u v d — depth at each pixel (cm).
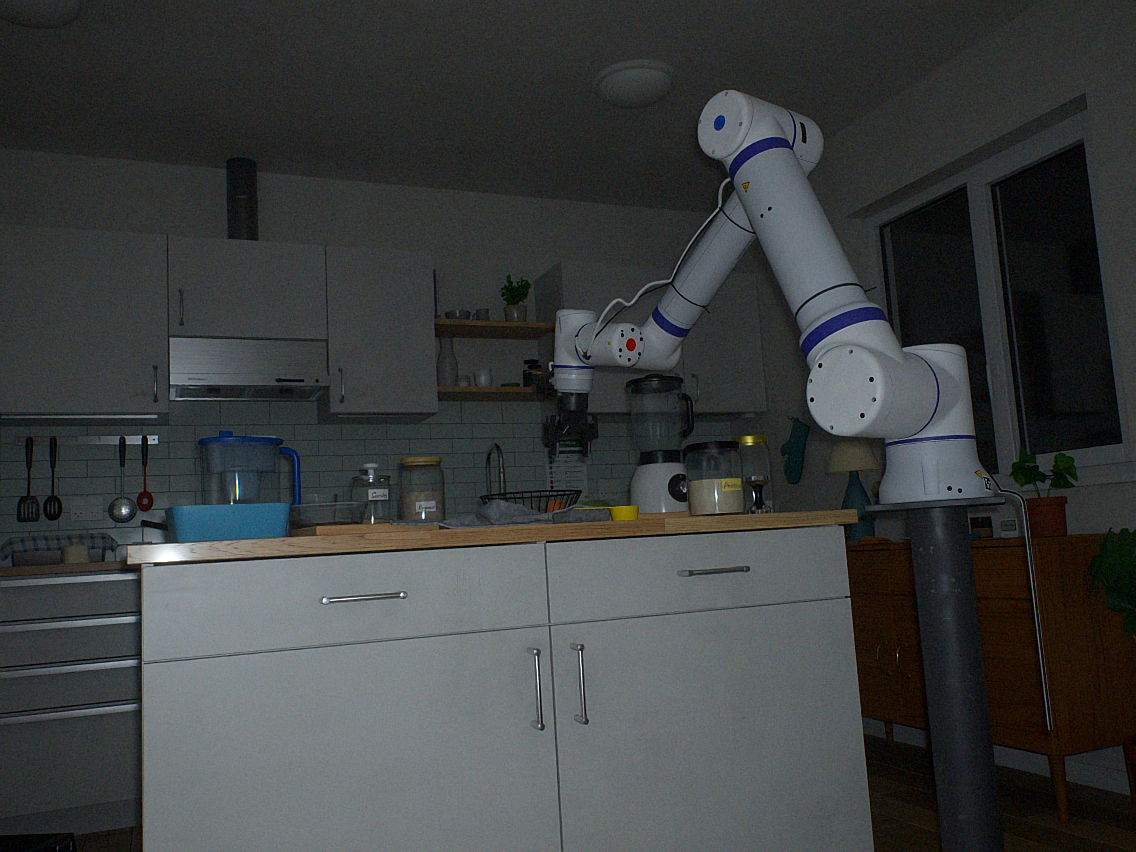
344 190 441.4
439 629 168.3
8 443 375.2
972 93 352.7
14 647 317.8
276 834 153.9
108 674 327.2
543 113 386.3
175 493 395.8
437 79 353.6
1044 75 324.1
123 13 300.4
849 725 198.2
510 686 171.8
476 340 456.4
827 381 166.9
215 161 413.5
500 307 463.3
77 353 357.7
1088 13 308.7
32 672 315.9
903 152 385.5
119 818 329.1
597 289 445.0
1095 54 306.5
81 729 322.0
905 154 384.5
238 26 311.3
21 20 287.3
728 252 213.2
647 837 178.0
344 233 438.7
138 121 372.8
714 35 334.3
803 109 397.0
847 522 202.4
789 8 320.1
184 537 164.8
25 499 372.1
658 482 237.8
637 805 178.1
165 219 409.7
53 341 355.1
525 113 385.4
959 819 168.4
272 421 414.4
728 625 190.5
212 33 314.5
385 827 160.4
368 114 378.2
